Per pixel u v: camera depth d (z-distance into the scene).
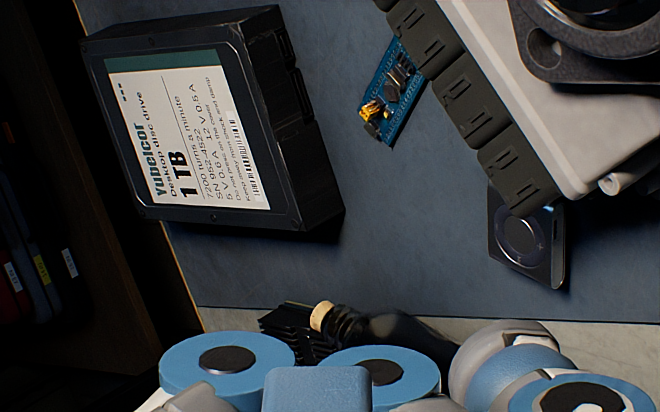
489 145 0.562
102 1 0.804
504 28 0.529
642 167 0.532
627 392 0.269
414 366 0.254
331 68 0.682
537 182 0.550
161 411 0.238
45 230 2.210
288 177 0.698
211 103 0.718
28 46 2.080
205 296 0.855
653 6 0.440
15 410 2.723
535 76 0.509
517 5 0.501
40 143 2.176
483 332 0.298
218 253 0.824
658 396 0.615
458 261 0.673
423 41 0.563
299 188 0.702
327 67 0.684
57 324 2.400
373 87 0.661
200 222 0.772
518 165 0.553
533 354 0.287
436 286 0.693
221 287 0.837
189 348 0.260
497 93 0.543
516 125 0.542
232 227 0.802
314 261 0.758
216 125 0.723
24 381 2.752
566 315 0.634
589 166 0.526
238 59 0.686
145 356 2.211
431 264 0.688
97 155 2.583
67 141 2.112
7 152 2.174
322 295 0.766
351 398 0.196
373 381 0.248
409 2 0.560
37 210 2.202
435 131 0.647
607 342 0.625
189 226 0.835
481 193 0.642
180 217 0.785
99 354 2.329
